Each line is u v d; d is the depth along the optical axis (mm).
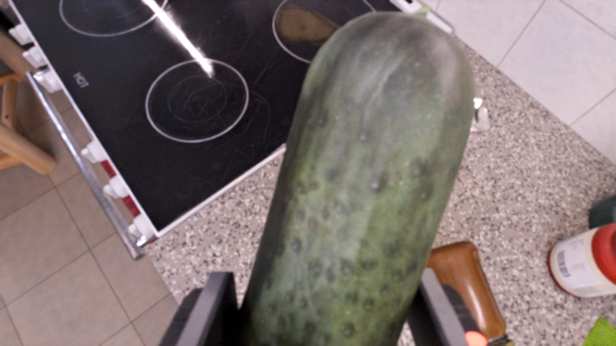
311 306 92
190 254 444
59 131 660
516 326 426
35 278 1259
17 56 1397
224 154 506
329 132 91
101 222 1359
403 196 89
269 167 500
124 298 1247
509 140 539
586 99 507
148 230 508
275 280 100
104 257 1304
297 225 96
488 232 475
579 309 437
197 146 509
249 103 545
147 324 1216
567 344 419
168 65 569
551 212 492
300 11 634
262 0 642
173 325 97
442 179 94
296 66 580
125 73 558
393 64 84
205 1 634
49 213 1363
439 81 84
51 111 677
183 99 542
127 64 566
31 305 1220
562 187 509
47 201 1383
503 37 556
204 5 630
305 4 642
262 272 105
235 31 606
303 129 100
